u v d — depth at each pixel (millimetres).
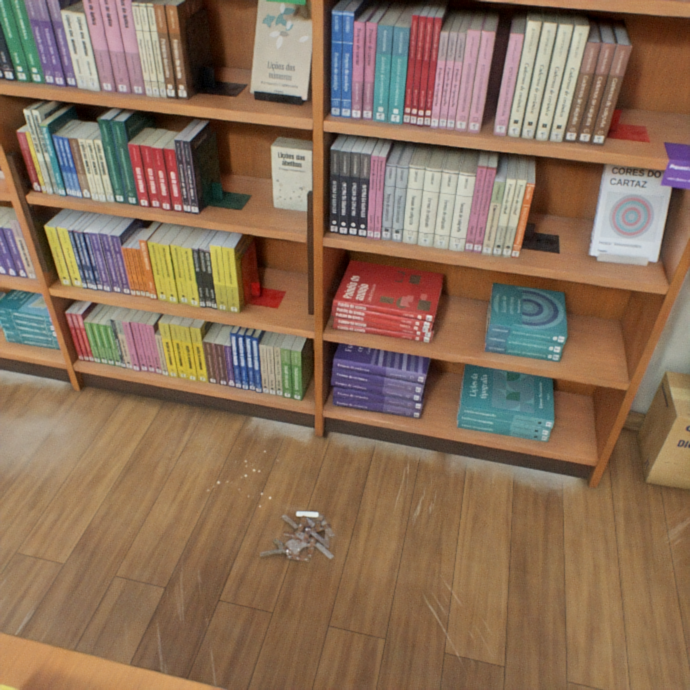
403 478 2113
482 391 2106
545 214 1870
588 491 2091
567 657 1693
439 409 2180
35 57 1645
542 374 1869
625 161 1453
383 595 1809
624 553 1925
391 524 1982
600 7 1283
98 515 1983
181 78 1595
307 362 2180
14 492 2039
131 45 1570
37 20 1585
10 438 2202
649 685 1644
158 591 1804
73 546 1902
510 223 1638
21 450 2165
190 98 1635
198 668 1651
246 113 1580
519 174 1593
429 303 1908
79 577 1830
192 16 1575
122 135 1728
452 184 1607
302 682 1631
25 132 1788
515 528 1981
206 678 1633
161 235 1954
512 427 2064
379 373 2047
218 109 1590
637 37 1551
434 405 2193
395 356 2070
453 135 1503
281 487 2076
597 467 2041
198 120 1794
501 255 1704
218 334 2161
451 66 1442
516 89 1442
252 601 1788
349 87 1518
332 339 1962
